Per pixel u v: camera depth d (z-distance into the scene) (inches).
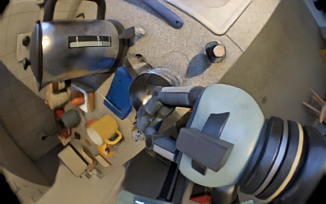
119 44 9.71
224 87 3.02
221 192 6.48
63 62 5.25
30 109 12.35
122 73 11.03
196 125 2.91
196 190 48.65
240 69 37.55
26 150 11.66
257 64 34.26
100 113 15.91
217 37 8.32
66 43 4.92
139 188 45.16
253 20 6.52
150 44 10.30
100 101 14.99
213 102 2.83
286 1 15.02
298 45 21.33
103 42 7.86
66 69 5.82
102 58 8.55
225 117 2.41
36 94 13.14
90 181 30.09
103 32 7.74
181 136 2.51
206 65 9.44
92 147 21.78
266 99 36.69
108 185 33.69
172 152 4.06
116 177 38.95
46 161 21.48
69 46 5.19
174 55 10.01
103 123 13.30
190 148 2.24
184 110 11.49
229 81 40.53
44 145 21.28
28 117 12.09
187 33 8.99
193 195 46.13
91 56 7.33
